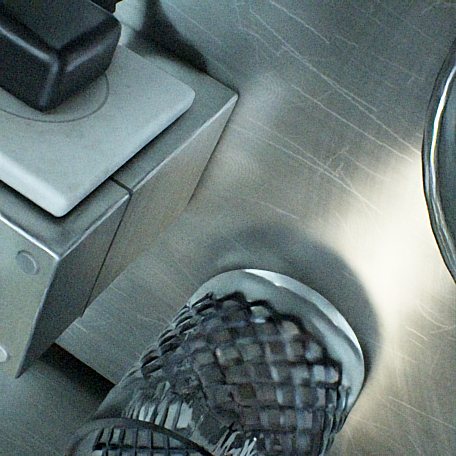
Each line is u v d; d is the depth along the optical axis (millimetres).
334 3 336
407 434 418
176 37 370
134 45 366
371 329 399
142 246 372
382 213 370
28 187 284
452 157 230
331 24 341
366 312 396
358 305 396
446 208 226
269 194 388
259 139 377
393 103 346
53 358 494
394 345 398
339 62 347
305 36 347
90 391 488
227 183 394
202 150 367
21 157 287
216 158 390
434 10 322
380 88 345
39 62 289
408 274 378
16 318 299
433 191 218
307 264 396
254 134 377
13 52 291
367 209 372
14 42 290
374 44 338
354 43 341
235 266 413
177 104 335
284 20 348
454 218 230
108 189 305
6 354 308
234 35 359
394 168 358
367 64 342
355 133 358
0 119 295
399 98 344
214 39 364
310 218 385
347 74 348
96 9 312
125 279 443
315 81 355
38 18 296
